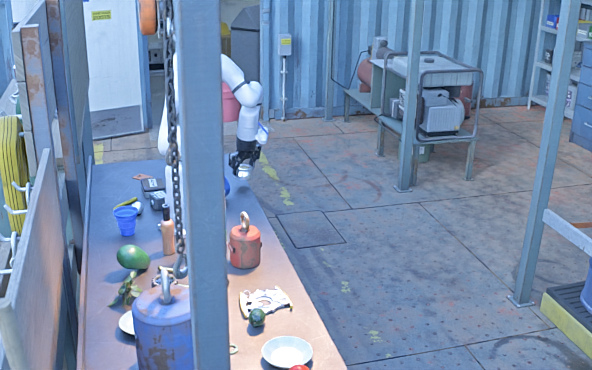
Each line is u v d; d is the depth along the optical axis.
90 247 1.972
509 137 5.625
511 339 2.901
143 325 1.342
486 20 6.163
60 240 1.853
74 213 2.723
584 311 2.859
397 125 4.823
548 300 3.031
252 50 7.007
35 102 1.793
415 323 3.023
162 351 1.355
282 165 4.915
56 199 1.849
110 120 5.376
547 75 6.230
